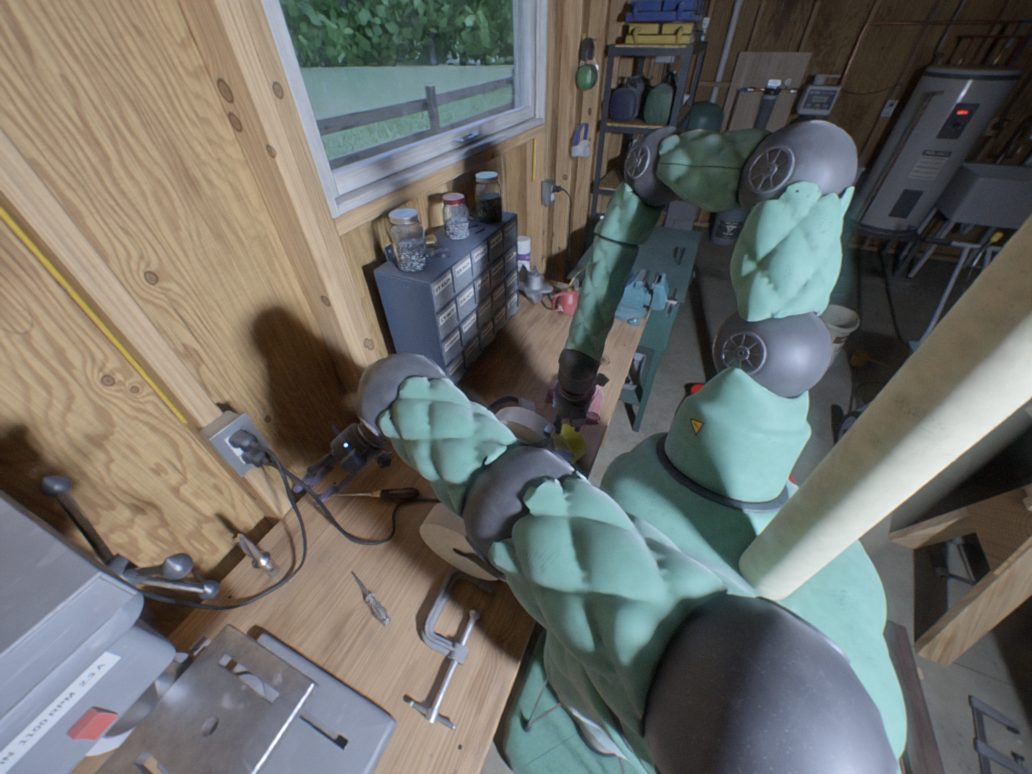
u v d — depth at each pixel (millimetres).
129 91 556
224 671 498
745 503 453
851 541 314
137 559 730
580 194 2553
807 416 2298
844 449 284
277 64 641
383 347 1213
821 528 314
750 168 406
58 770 280
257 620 746
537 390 1215
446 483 332
